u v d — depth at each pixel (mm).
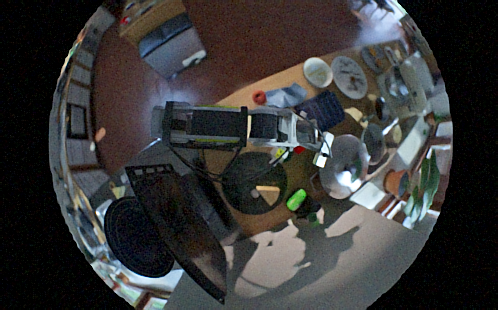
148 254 324
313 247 443
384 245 229
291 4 1725
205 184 752
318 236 489
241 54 1691
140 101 1680
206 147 318
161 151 758
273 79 766
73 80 957
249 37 1702
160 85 1685
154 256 341
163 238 287
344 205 575
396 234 222
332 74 736
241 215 745
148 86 1686
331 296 186
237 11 1719
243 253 612
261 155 732
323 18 1717
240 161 732
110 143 1665
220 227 744
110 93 1693
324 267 317
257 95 713
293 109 761
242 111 340
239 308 259
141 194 294
